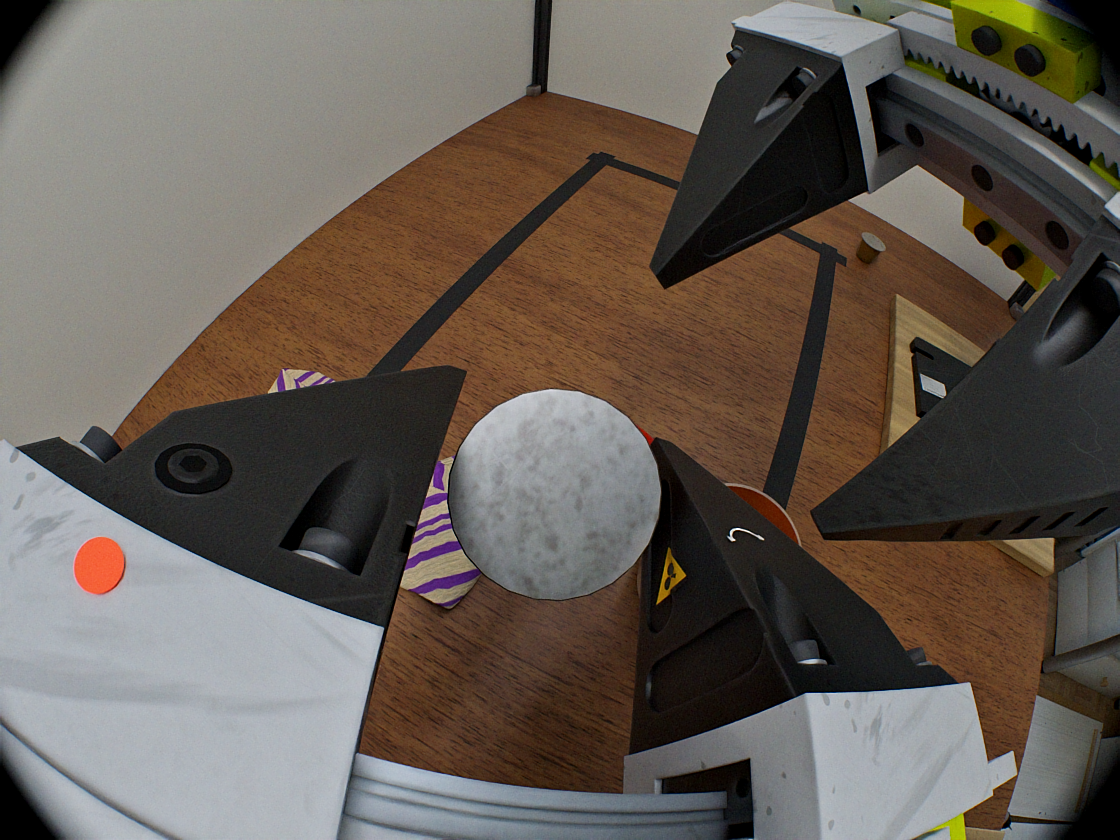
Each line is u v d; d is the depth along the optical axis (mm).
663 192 542
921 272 523
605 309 426
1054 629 877
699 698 56
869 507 57
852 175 92
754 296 453
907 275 513
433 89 510
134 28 168
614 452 81
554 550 80
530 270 448
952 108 62
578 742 245
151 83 213
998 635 273
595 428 81
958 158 65
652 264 105
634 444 82
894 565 311
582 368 390
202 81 254
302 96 356
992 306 513
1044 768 619
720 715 50
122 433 325
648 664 71
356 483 50
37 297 205
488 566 79
